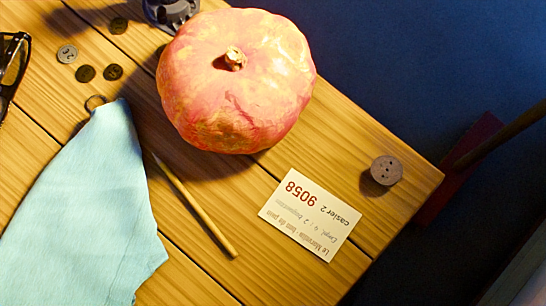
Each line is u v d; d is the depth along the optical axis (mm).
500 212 1974
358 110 1090
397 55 2101
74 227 1028
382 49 2106
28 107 1091
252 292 1016
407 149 1073
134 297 1010
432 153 2020
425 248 1947
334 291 1016
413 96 2066
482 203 1981
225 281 1020
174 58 1013
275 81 999
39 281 1015
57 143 1077
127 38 1122
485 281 1923
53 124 1084
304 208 1046
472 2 2147
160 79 1023
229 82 992
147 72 1112
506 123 2044
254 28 1019
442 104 2059
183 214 1046
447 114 2051
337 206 1047
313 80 1033
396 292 1915
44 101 1094
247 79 994
